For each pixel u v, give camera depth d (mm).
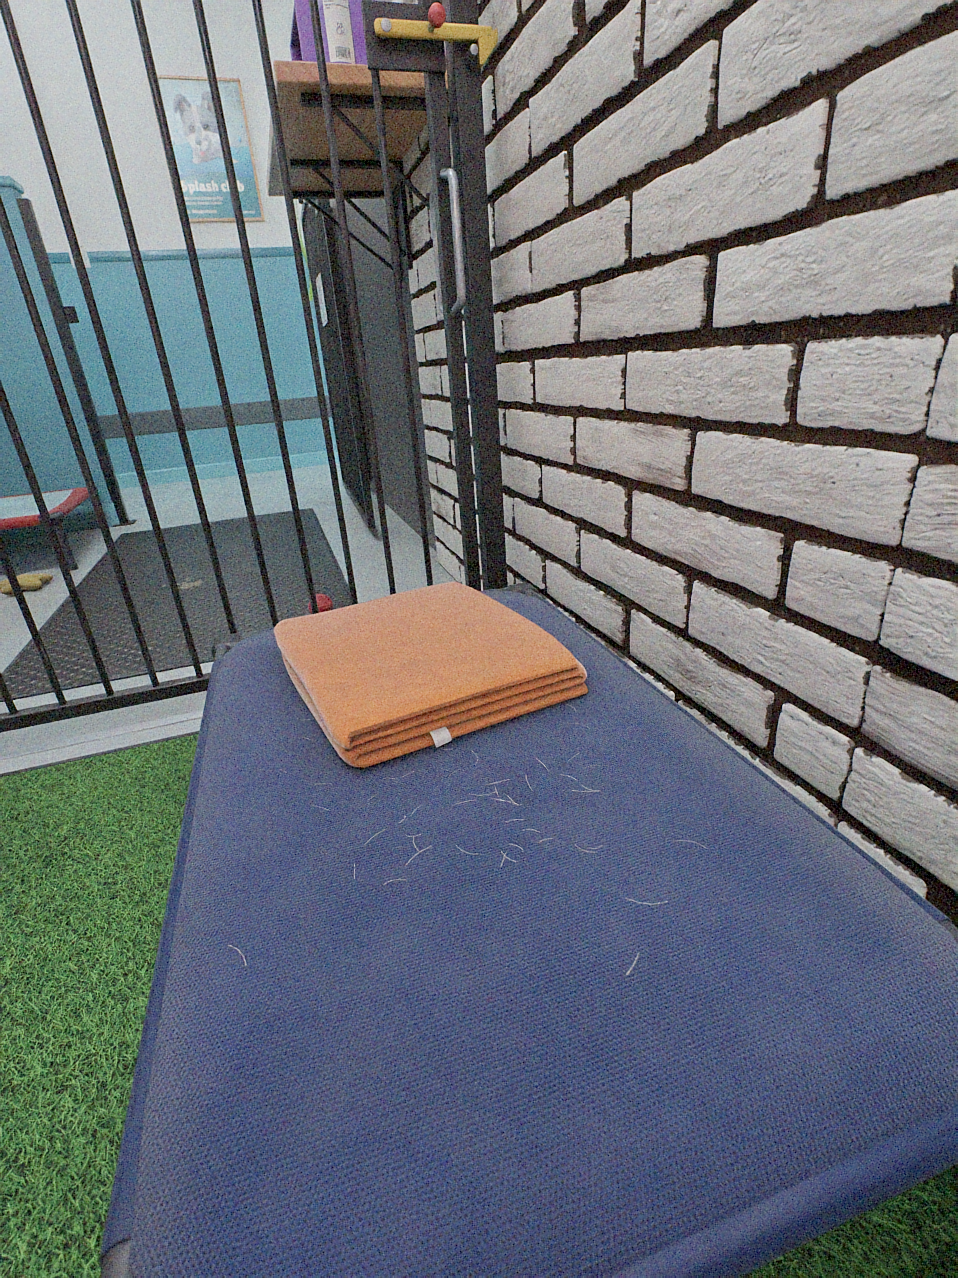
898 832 485
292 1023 366
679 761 570
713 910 418
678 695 753
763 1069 324
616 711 657
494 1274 258
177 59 3073
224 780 593
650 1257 259
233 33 3103
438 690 630
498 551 1147
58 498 2304
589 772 568
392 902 446
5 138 2986
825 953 382
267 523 2496
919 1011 345
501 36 845
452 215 884
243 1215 283
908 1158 286
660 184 599
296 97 1028
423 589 917
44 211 3128
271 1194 289
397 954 406
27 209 2231
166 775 932
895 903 410
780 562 553
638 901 431
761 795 517
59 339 2400
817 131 436
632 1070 328
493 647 707
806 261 465
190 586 1791
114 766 965
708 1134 299
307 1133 312
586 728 634
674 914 418
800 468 507
